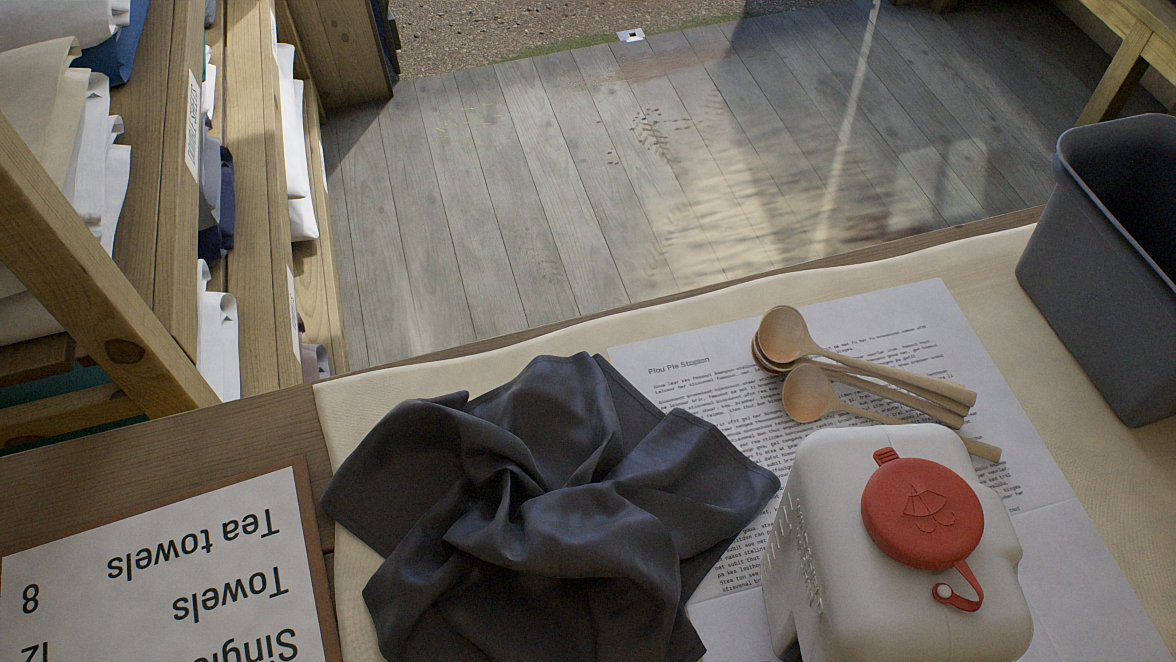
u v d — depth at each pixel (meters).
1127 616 0.496
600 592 0.500
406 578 0.489
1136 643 0.486
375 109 2.180
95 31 0.821
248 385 1.054
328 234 1.700
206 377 0.951
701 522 0.523
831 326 0.635
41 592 0.509
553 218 1.929
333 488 0.541
